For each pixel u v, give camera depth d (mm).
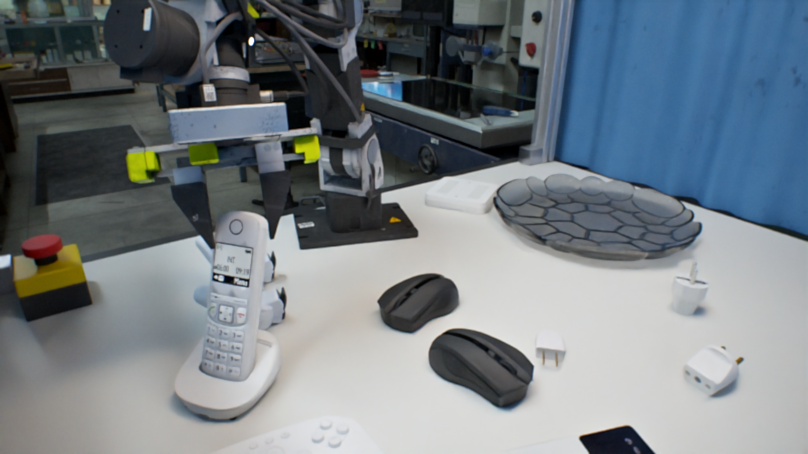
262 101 472
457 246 750
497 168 1098
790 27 747
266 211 453
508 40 1952
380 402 458
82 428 421
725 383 463
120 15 373
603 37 1017
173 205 3105
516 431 429
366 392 469
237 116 399
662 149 968
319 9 590
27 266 564
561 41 1039
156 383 474
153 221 2881
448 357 480
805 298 627
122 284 635
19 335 534
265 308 543
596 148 1077
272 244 746
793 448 410
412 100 1752
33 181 3463
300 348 527
